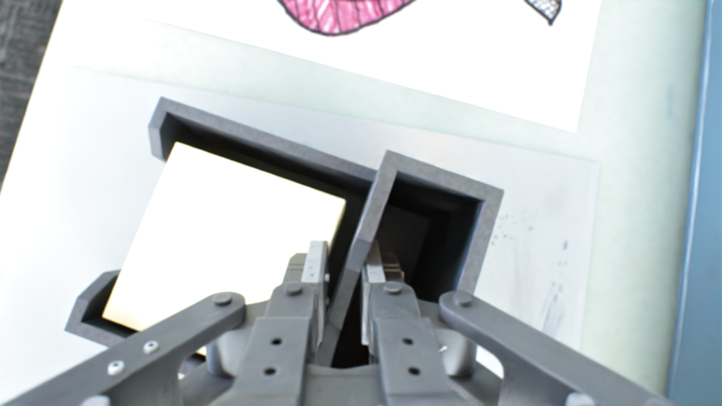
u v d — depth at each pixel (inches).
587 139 8.86
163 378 3.41
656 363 8.34
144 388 3.27
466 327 3.95
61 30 8.72
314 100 8.74
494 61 8.98
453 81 8.89
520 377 3.49
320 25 8.93
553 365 3.32
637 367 8.32
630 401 2.94
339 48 8.88
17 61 35.87
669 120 8.98
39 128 8.46
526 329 3.82
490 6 9.13
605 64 9.08
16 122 35.23
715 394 6.96
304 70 8.81
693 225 8.23
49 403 2.81
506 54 9.01
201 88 8.68
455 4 9.10
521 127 8.83
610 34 9.17
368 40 8.93
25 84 35.65
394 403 2.52
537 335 3.73
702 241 7.93
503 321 3.94
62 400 2.85
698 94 9.08
